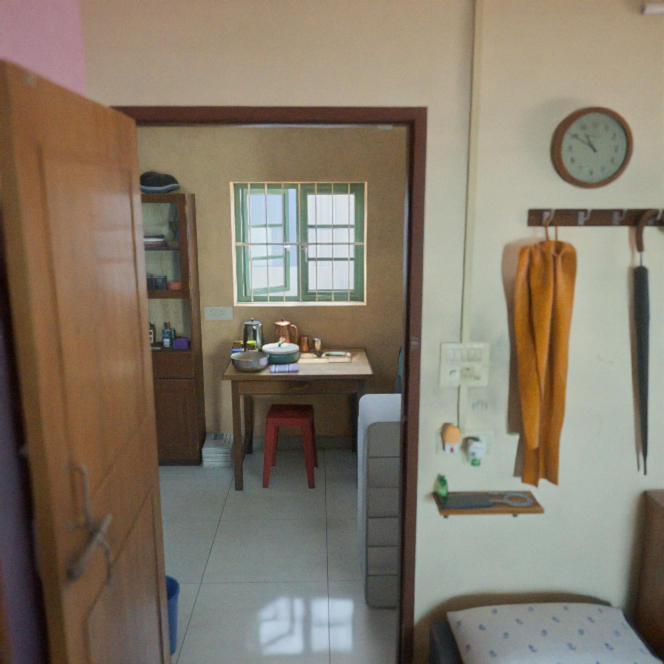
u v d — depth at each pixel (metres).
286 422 3.940
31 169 1.143
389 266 4.356
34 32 1.537
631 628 2.131
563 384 2.046
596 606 2.154
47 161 1.218
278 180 4.214
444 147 1.947
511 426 2.145
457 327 2.067
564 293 1.983
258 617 2.779
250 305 4.395
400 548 2.271
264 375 3.789
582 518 2.225
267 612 2.812
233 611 2.819
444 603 2.279
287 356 4.014
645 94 1.932
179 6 1.842
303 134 4.157
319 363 4.051
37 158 1.171
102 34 1.851
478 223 1.999
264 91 1.897
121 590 1.675
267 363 3.904
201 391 4.384
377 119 1.927
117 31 1.851
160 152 4.154
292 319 4.413
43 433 1.190
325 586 2.999
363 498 2.821
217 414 4.542
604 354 2.101
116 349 1.663
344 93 1.905
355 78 1.897
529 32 1.885
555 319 2.004
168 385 4.164
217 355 4.451
